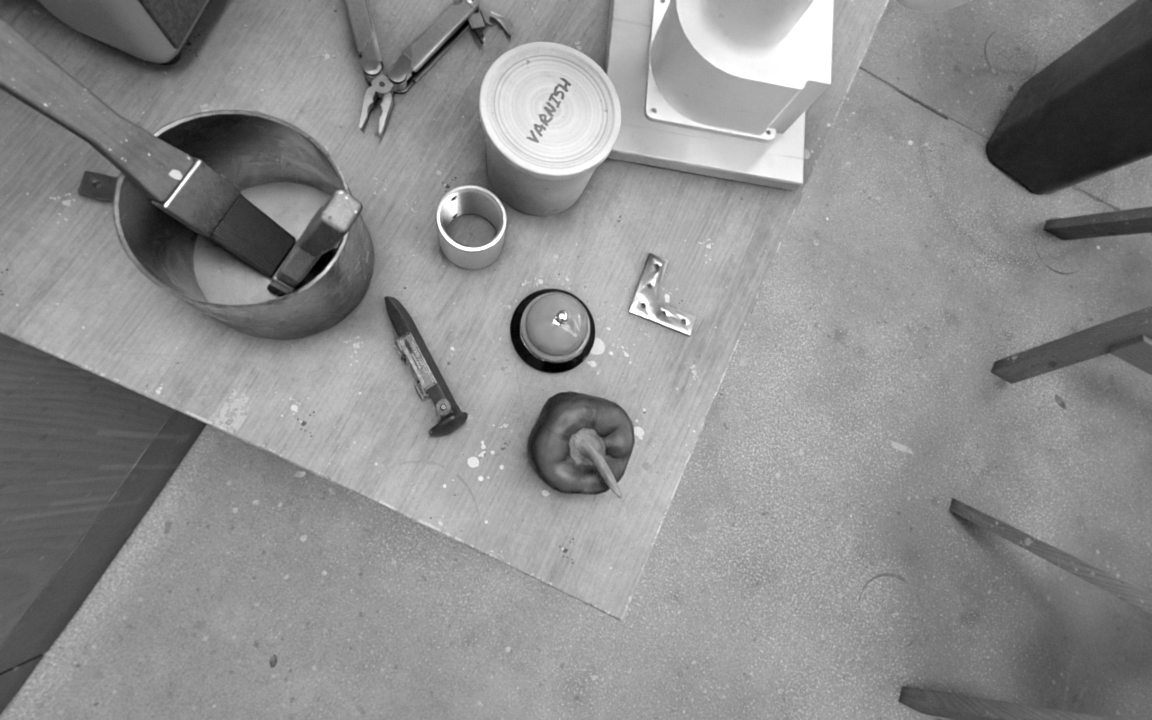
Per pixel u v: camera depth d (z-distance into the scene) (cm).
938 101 172.5
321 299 41.3
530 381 50.0
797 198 58.0
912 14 176.0
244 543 120.5
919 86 172.2
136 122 47.8
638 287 52.9
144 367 44.9
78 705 111.8
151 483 113.2
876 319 156.7
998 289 165.2
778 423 146.5
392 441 47.1
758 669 135.2
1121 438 163.7
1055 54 182.8
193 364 45.5
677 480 50.9
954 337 160.1
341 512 124.6
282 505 122.9
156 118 48.1
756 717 133.3
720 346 53.8
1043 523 155.1
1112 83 139.4
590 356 51.4
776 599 138.8
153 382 44.8
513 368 49.9
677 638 133.0
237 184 47.1
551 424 42.9
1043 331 165.4
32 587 96.2
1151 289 174.1
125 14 42.0
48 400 77.6
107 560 113.3
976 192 169.5
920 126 169.9
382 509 126.2
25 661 107.4
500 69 44.1
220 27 50.3
